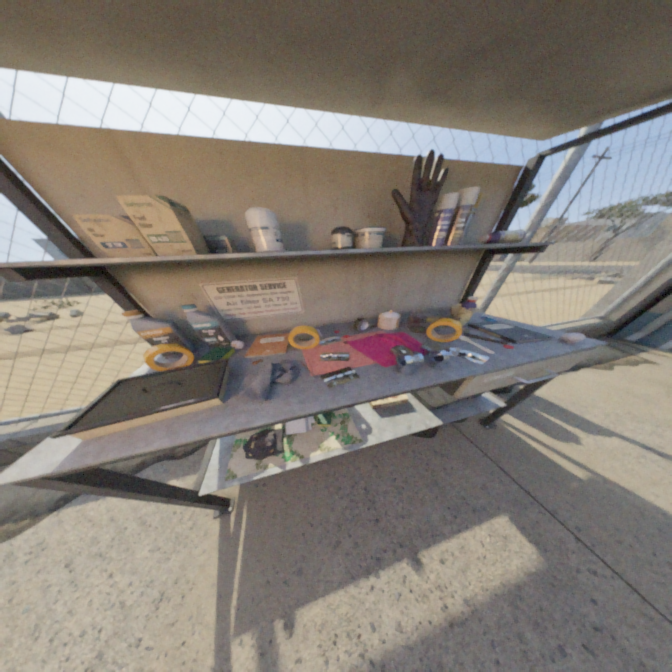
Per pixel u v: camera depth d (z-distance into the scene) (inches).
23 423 37.73
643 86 15.14
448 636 19.17
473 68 13.24
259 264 24.66
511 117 19.16
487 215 28.50
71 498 32.61
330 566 23.94
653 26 10.61
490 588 21.79
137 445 12.72
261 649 18.99
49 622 21.06
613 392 50.21
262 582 22.99
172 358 24.88
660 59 12.71
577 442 37.72
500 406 35.96
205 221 20.29
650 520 26.53
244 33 10.72
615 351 69.75
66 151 15.11
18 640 20.11
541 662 17.74
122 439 13.23
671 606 20.16
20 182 15.24
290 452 29.18
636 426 40.43
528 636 18.96
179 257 15.33
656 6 9.65
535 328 28.60
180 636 19.88
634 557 23.45
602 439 38.06
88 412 14.14
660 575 22.08
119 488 16.01
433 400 38.14
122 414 13.87
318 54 12.05
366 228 20.81
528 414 44.76
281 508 29.86
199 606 21.58
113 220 14.65
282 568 23.97
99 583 23.53
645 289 66.51
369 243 22.01
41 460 12.02
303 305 30.63
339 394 16.60
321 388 17.50
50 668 18.59
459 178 24.04
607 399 48.00
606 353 68.74
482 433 40.62
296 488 32.41
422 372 19.15
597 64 13.04
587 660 17.72
